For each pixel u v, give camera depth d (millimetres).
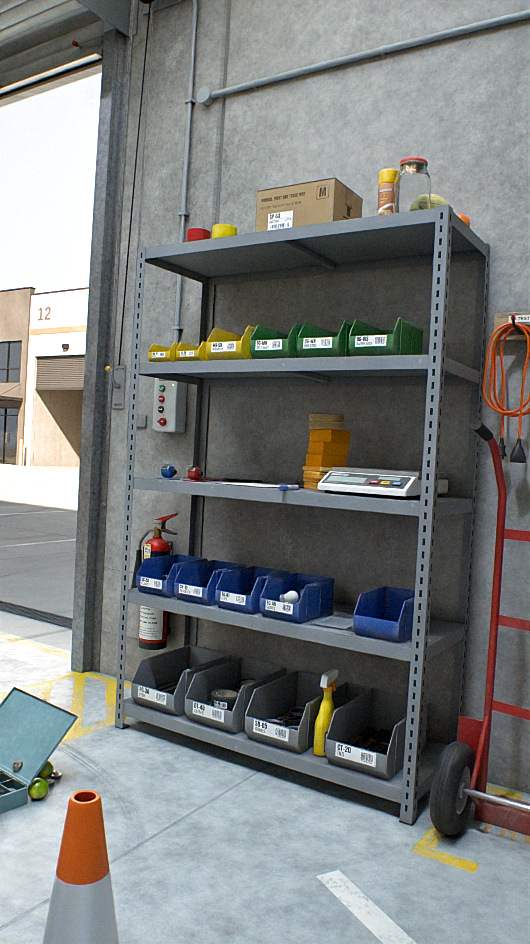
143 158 3302
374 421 2675
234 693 2653
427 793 2334
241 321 2998
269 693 2571
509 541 2408
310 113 2832
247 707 2552
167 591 2644
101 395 3392
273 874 1832
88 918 1069
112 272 3389
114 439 3375
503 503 2146
